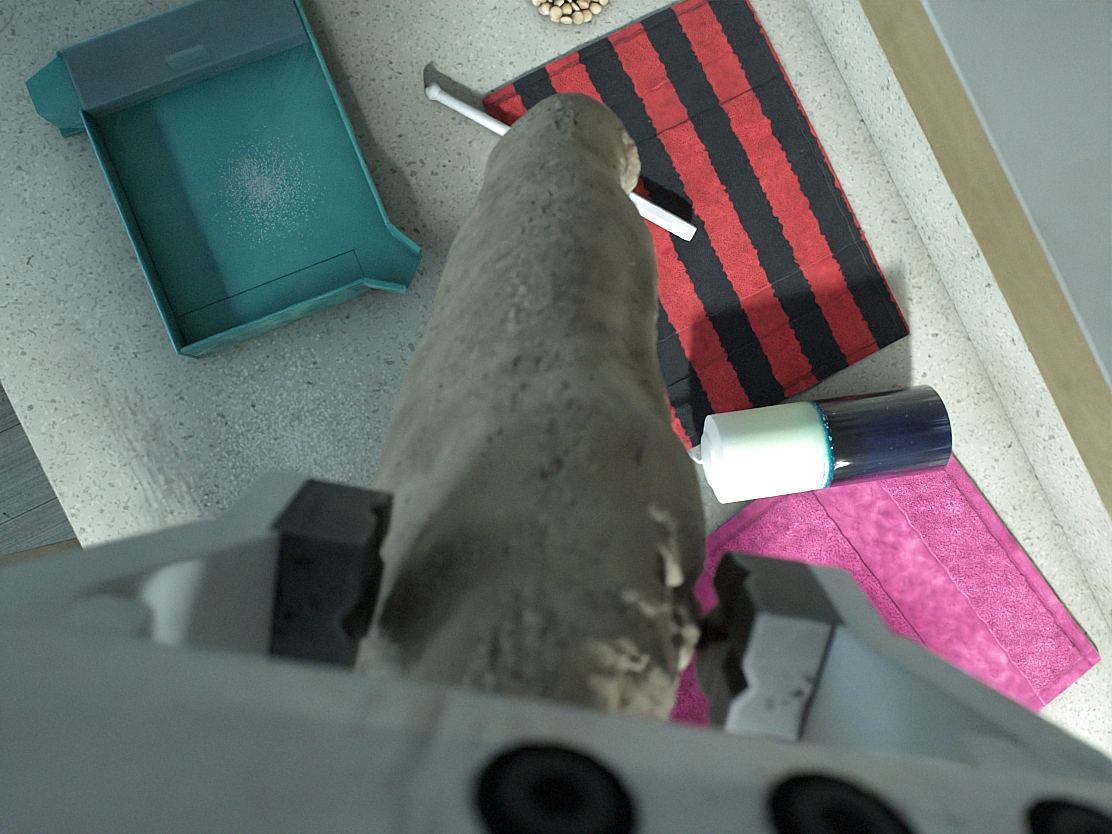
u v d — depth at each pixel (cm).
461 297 14.5
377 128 53.6
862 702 7.9
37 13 52.1
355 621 8.5
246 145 50.9
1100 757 6.5
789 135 55.6
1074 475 52.2
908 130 51.9
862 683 7.9
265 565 7.7
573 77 54.5
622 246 14.2
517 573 8.5
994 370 55.1
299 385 52.7
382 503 8.9
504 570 8.7
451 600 8.8
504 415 10.8
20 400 51.3
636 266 14.4
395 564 10.3
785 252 55.3
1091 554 54.3
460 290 14.8
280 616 8.1
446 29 54.2
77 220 51.9
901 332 55.7
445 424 12.0
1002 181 18.1
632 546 8.8
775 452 49.0
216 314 50.5
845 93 56.2
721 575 9.6
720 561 9.8
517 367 11.5
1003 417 56.3
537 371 11.2
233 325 50.5
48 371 51.5
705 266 54.8
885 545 54.9
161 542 7.1
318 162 51.3
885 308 55.7
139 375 51.9
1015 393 54.1
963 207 19.7
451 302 14.9
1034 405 52.8
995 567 55.5
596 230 13.9
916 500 55.2
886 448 49.3
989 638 55.3
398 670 8.8
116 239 52.1
